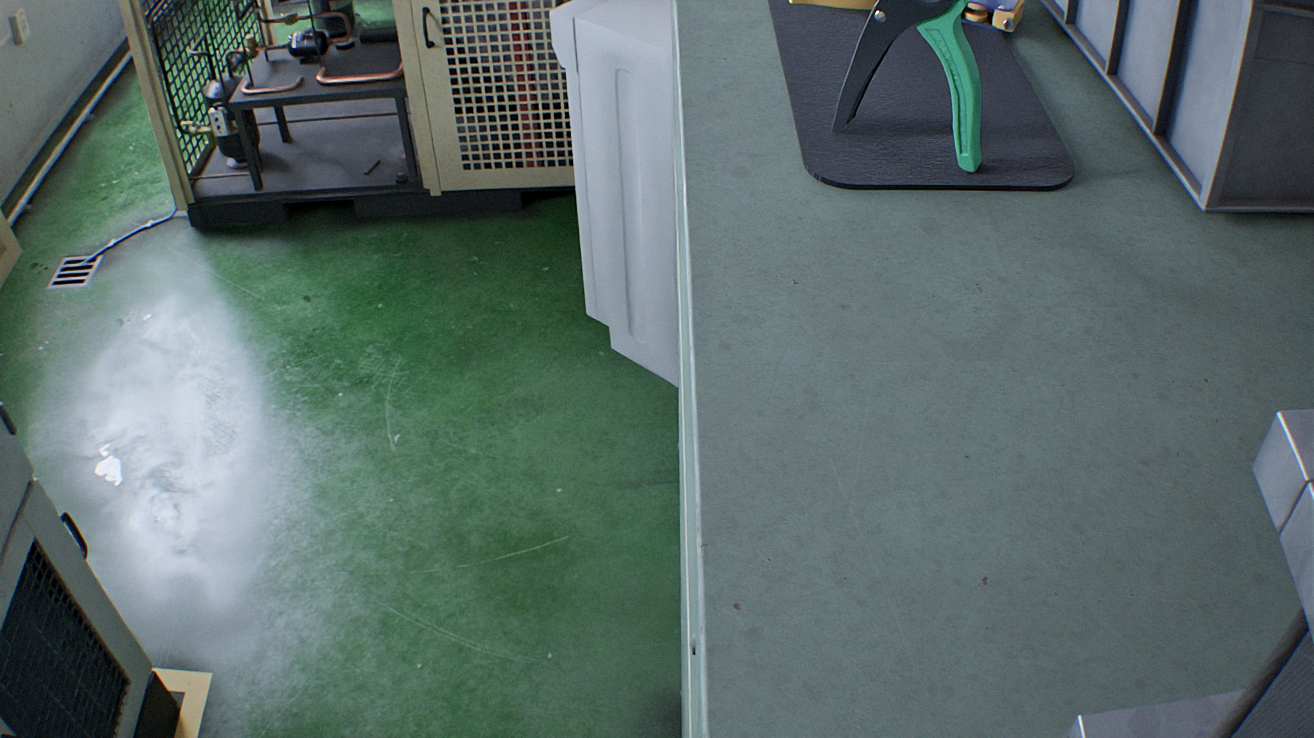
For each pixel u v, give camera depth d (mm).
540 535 2334
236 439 2576
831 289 539
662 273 2439
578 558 2285
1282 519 217
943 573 413
